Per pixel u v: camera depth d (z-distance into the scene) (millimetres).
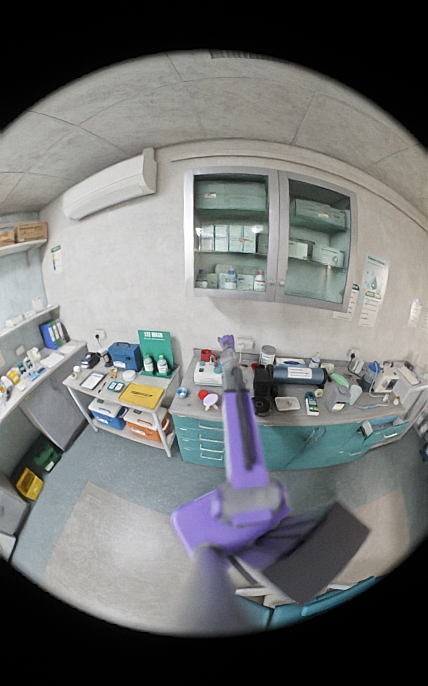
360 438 819
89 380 1225
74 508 706
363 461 1018
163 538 684
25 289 1111
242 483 312
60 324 1585
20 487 529
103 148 465
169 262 1087
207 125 421
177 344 1393
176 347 1408
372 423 719
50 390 1125
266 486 296
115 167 596
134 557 469
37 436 1227
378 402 764
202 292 835
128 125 317
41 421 965
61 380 1273
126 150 578
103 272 1195
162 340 1271
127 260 1121
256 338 1240
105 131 301
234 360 719
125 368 1372
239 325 1218
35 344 1354
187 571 420
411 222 397
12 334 1018
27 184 373
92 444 1397
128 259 1116
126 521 764
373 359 1088
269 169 470
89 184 656
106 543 516
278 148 534
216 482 1182
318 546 98
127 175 634
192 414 871
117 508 854
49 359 1265
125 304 1303
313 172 572
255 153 584
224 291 813
